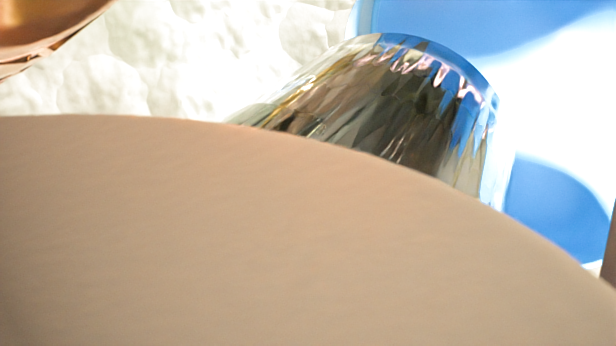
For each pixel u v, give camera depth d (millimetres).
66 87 412
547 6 469
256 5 440
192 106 428
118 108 418
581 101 470
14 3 188
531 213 464
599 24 464
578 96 470
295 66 443
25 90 407
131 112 420
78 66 414
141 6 424
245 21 438
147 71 423
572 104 471
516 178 466
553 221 463
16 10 190
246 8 438
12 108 404
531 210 465
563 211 465
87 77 415
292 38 444
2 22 191
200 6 432
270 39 441
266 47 440
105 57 418
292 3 445
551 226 462
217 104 431
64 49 413
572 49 472
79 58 414
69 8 196
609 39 462
